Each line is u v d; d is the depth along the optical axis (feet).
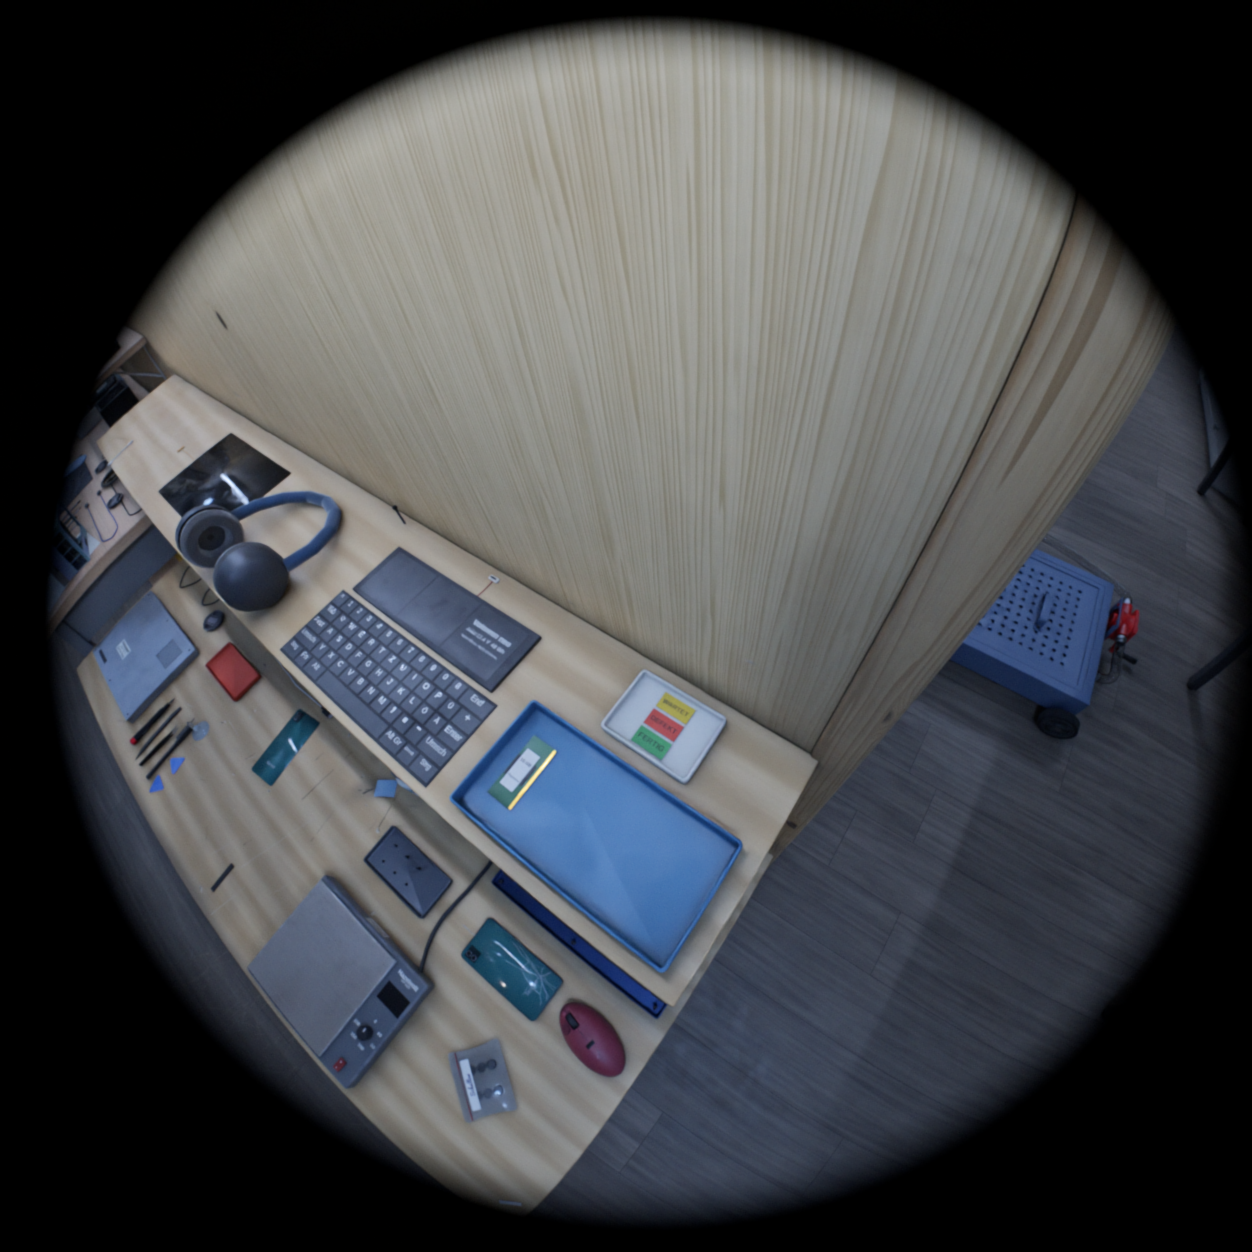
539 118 0.608
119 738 3.253
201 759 3.136
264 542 2.285
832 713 1.340
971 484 0.649
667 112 0.525
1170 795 4.702
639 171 0.601
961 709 5.454
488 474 1.502
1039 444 0.557
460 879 2.680
